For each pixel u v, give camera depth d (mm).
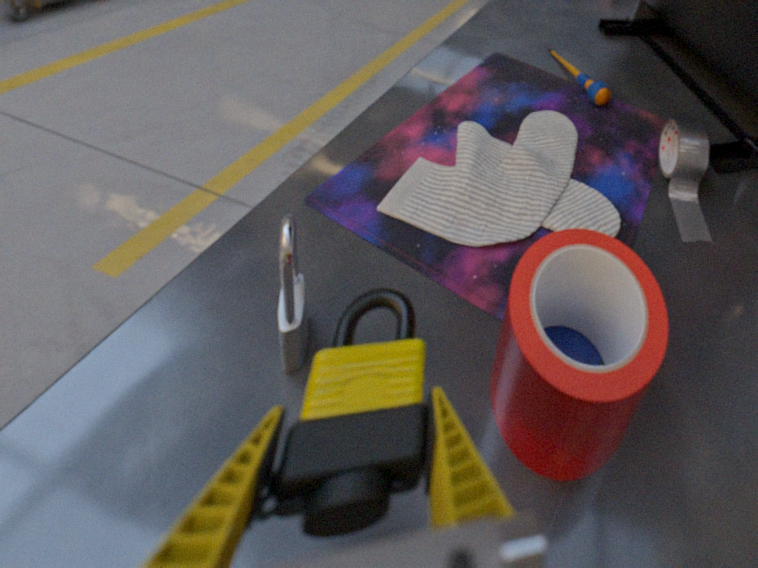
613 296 334
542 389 253
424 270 387
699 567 262
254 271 359
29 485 238
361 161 481
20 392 792
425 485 172
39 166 1183
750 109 755
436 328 349
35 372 820
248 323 326
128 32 1764
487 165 498
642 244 460
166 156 1290
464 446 168
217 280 347
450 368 326
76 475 245
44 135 1270
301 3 2255
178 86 1553
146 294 968
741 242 489
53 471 244
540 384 253
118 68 1572
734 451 316
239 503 137
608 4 1065
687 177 533
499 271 401
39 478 241
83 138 1287
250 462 159
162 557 122
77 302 930
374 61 1929
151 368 292
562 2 1017
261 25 2002
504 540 125
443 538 111
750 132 691
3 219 1046
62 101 1391
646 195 523
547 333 361
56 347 858
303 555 236
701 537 273
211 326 319
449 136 544
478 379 324
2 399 780
